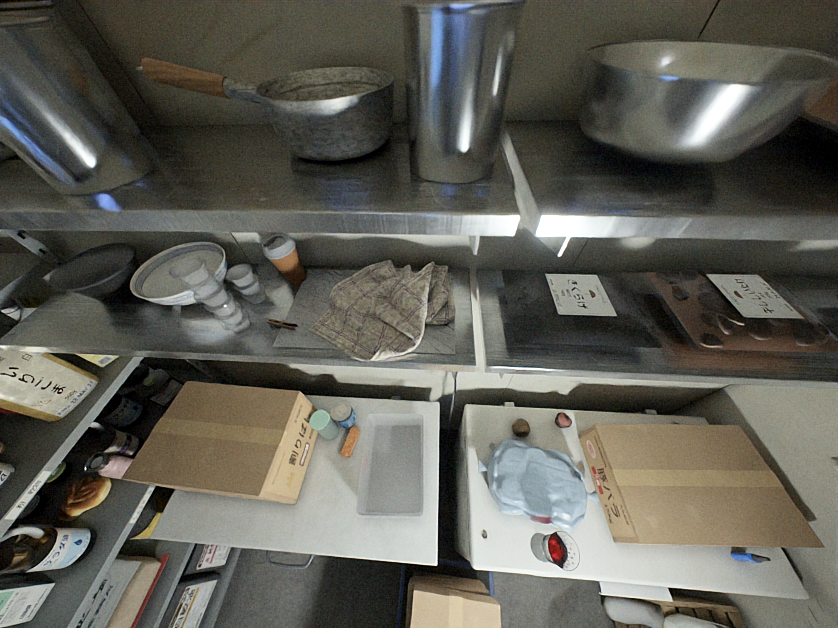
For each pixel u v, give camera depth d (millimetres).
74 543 897
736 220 283
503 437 1198
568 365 559
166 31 422
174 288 705
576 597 1474
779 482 931
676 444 1015
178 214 323
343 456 1170
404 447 1185
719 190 311
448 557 1591
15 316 775
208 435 954
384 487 1094
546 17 385
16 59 269
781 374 533
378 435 1219
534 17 386
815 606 890
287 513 1050
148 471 889
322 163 391
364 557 964
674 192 311
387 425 1245
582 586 1499
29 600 837
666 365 552
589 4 373
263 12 400
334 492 1089
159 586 1171
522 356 576
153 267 686
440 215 301
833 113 321
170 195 345
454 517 1630
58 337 647
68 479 1086
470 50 244
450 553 1602
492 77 265
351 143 360
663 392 1270
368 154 406
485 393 1415
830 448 868
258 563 1601
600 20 384
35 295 999
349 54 429
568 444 1172
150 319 673
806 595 873
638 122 293
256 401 1027
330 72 432
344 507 1057
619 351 576
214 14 405
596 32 393
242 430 961
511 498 967
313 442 1185
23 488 739
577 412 1255
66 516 981
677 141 286
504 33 244
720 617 1085
